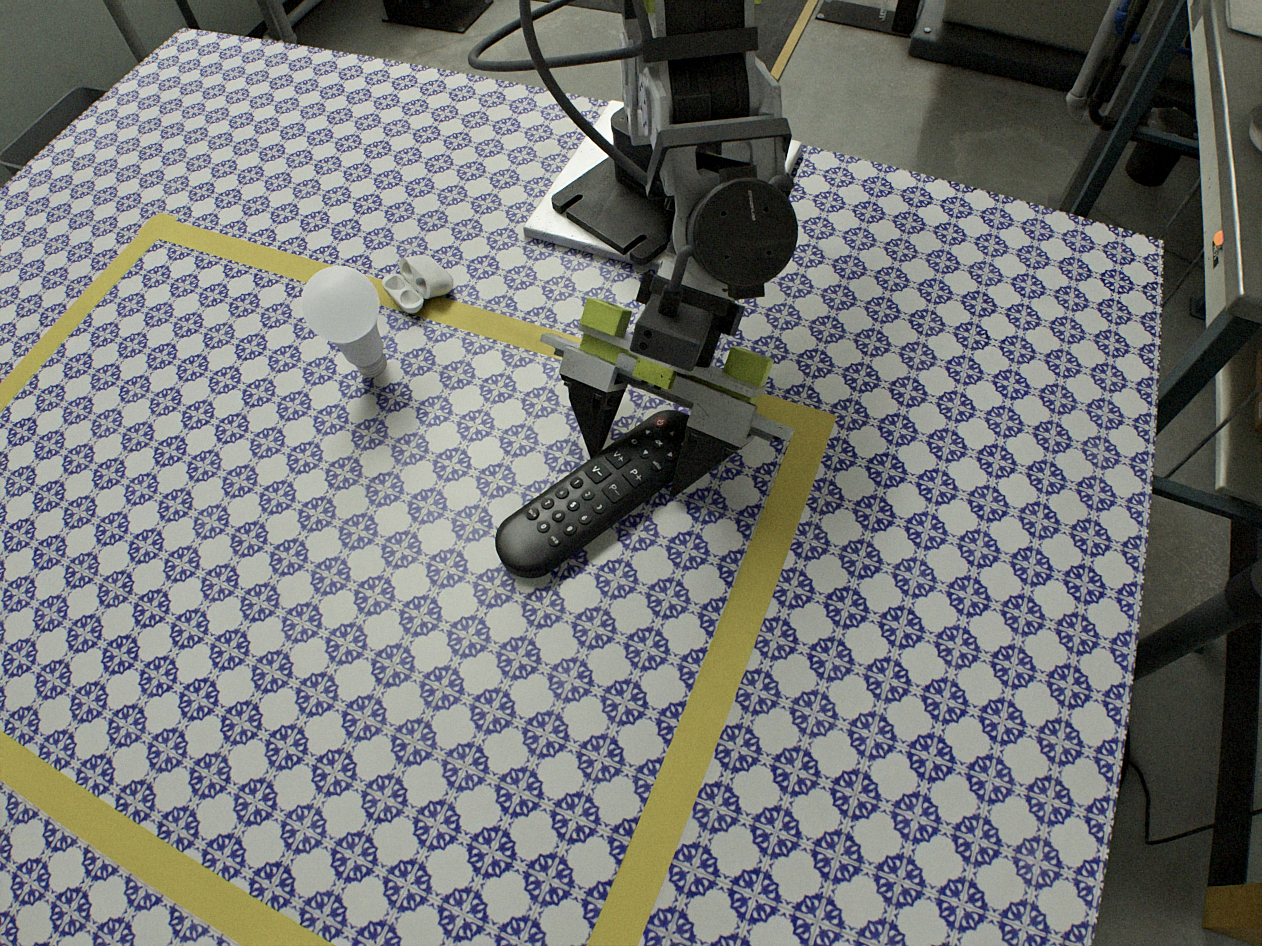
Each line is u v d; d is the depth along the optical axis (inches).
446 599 22.21
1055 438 23.82
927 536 22.40
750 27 18.29
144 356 27.60
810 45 88.22
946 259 27.88
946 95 82.41
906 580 21.75
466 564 22.73
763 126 17.85
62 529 24.03
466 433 25.07
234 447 25.29
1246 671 47.00
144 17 76.69
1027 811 18.43
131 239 31.00
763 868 18.21
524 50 90.43
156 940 17.82
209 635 21.96
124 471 25.05
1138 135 55.11
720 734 19.89
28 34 65.88
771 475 23.70
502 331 27.15
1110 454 23.42
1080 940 16.83
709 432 21.21
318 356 27.07
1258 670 45.79
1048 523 22.37
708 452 21.59
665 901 17.96
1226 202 30.66
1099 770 18.78
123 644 21.92
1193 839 44.34
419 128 33.42
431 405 25.71
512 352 26.66
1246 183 30.50
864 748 19.50
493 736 20.18
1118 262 27.49
